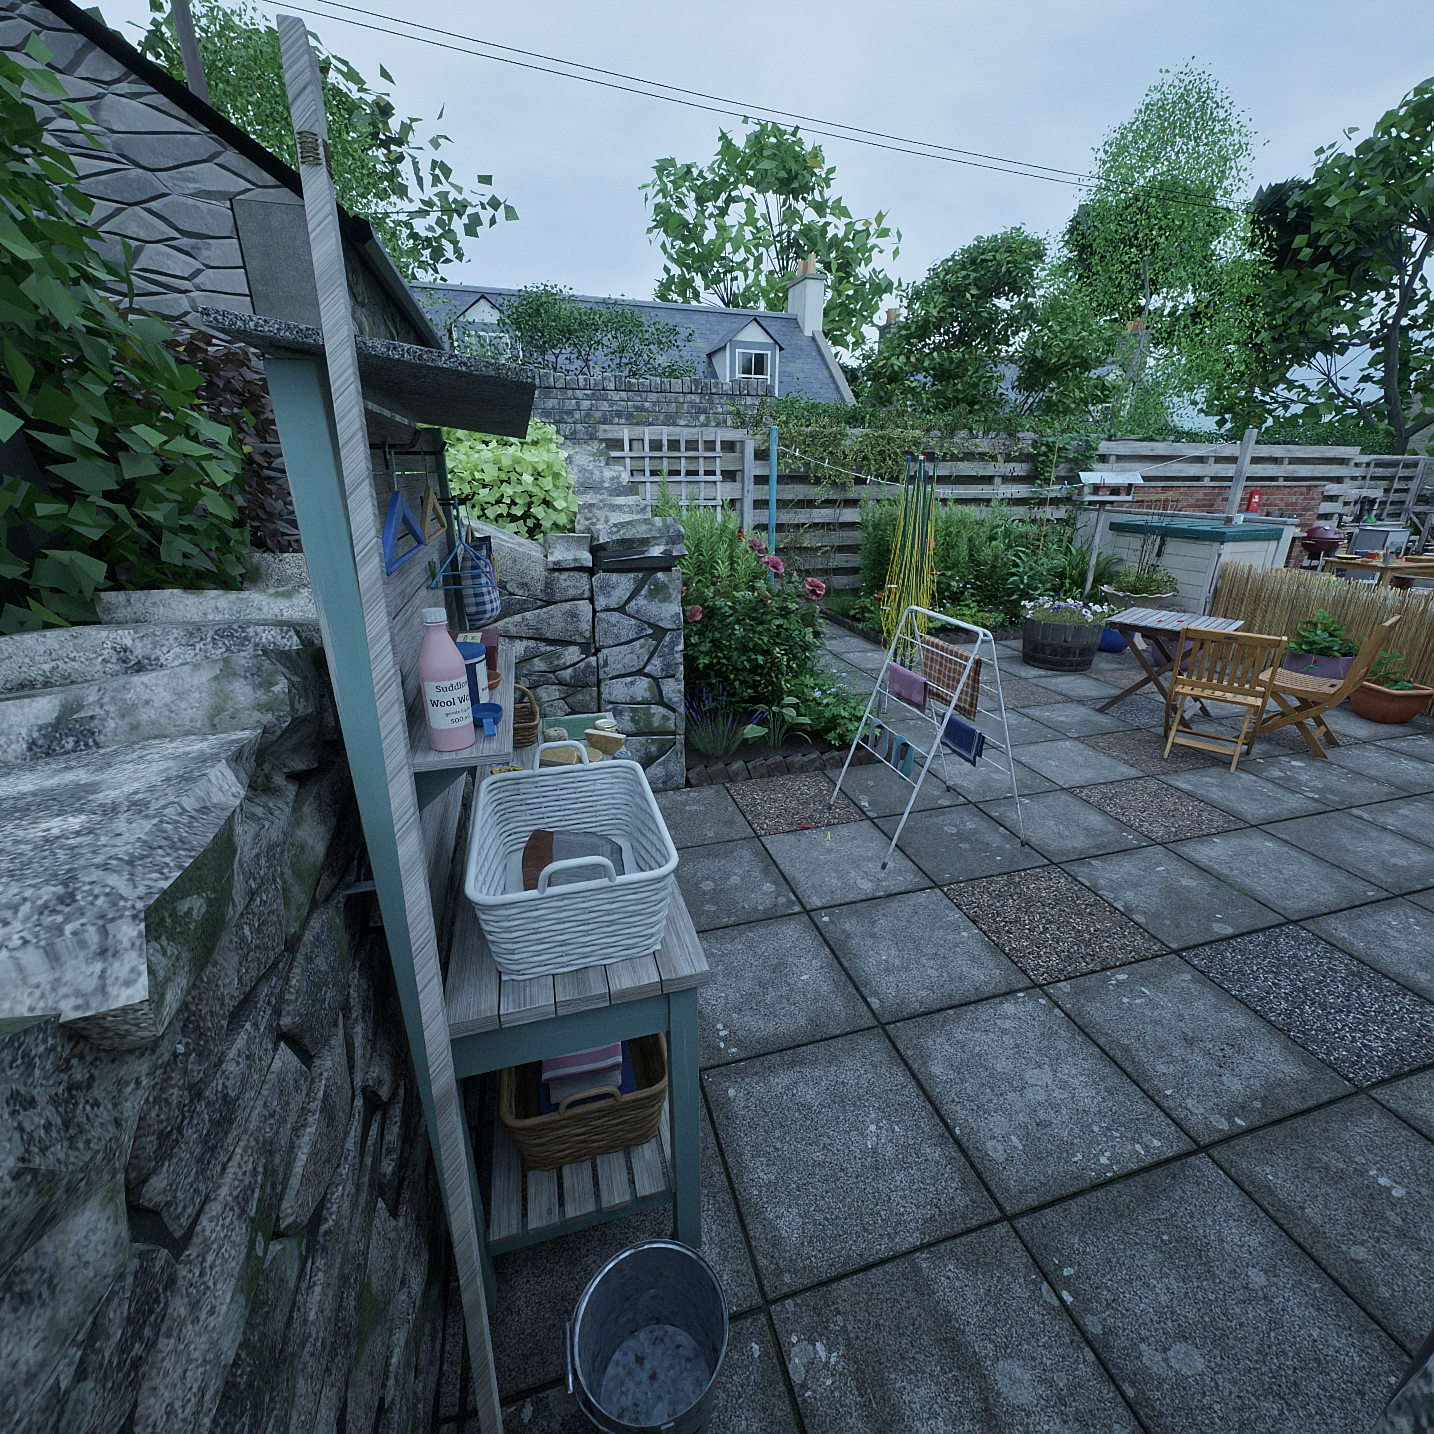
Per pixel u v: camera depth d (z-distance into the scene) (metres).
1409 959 2.396
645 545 3.207
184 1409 0.525
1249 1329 1.358
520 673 3.214
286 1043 0.806
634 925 1.197
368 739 0.924
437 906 1.315
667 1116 1.563
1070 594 7.308
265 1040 0.726
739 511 6.467
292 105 0.646
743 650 3.908
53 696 0.758
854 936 2.506
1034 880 2.853
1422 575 8.403
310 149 0.659
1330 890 2.792
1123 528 7.145
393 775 0.767
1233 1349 1.327
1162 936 2.510
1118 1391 1.274
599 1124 1.420
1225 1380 1.282
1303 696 4.079
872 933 2.523
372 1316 0.984
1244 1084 1.904
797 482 7.590
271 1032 0.746
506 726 1.148
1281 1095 1.871
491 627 3.106
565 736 2.118
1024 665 6.036
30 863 0.485
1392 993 2.241
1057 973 2.323
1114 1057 1.991
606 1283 1.248
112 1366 0.447
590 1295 1.210
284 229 2.762
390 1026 1.192
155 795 0.600
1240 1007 2.179
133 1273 0.474
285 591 1.315
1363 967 2.358
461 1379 1.288
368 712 0.912
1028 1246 1.505
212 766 0.660
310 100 0.648
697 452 6.136
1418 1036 2.070
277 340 0.721
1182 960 2.389
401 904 1.019
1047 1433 1.210
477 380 0.821
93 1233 0.441
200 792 0.621
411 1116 1.311
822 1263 1.470
